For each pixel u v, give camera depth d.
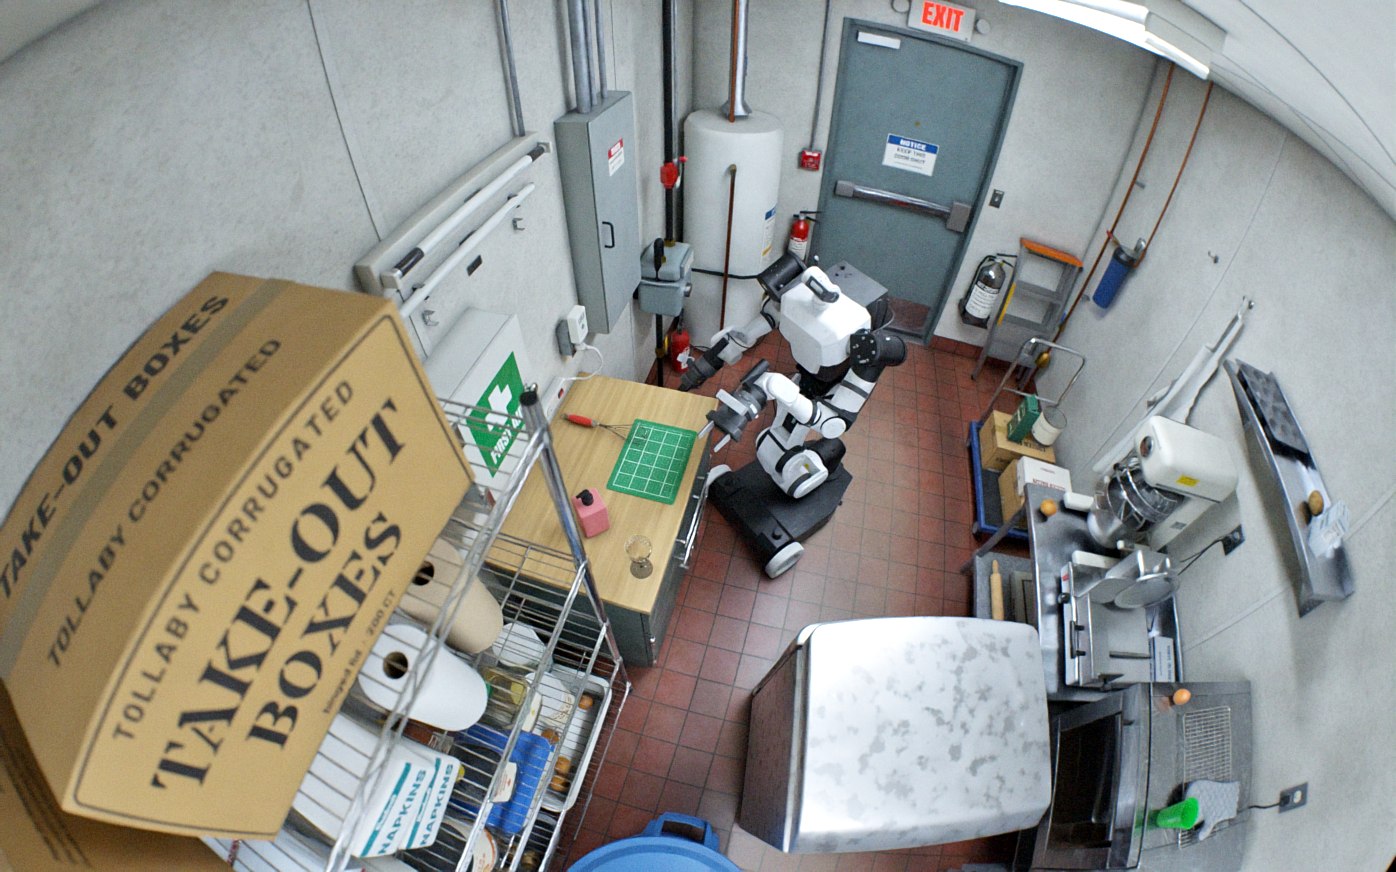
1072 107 1.802
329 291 0.396
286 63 0.495
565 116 1.314
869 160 2.592
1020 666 1.113
